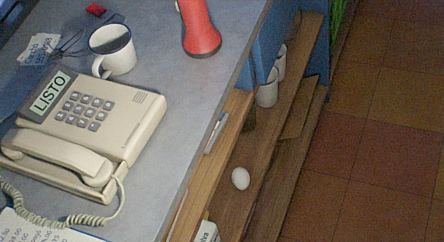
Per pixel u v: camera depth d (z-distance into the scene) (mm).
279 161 1800
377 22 2223
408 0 2269
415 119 1922
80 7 1101
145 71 969
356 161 1859
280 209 1697
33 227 799
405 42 2138
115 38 992
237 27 999
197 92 922
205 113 893
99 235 790
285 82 1561
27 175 856
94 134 853
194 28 924
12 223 809
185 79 943
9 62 1037
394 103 1976
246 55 989
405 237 1677
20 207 821
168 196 811
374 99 2000
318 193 1810
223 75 936
